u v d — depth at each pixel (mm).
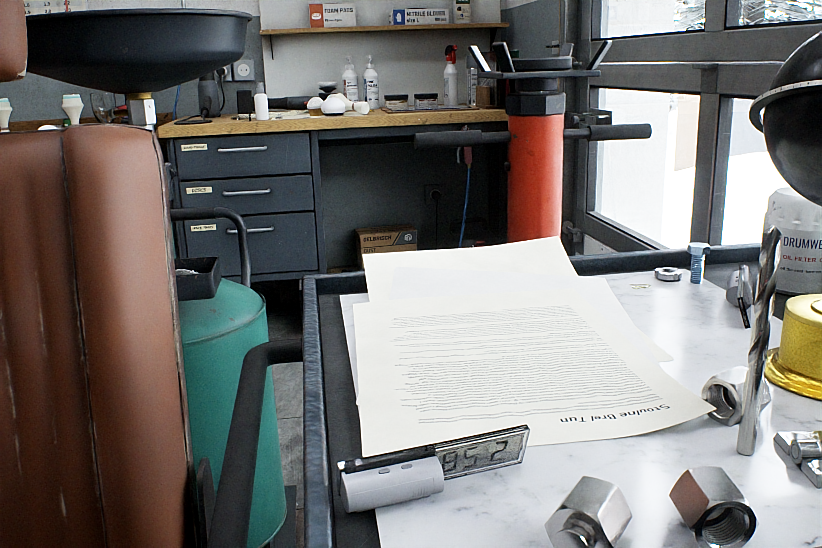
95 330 795
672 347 543
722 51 1407
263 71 2990
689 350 536
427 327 596
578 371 503
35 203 803
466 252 754
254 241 2606
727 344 544
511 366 514
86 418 833
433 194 3153
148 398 829
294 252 2639
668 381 474
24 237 805
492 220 3264
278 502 1413
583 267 747
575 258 745
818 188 426
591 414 443
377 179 3193
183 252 2586
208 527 892
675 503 326
